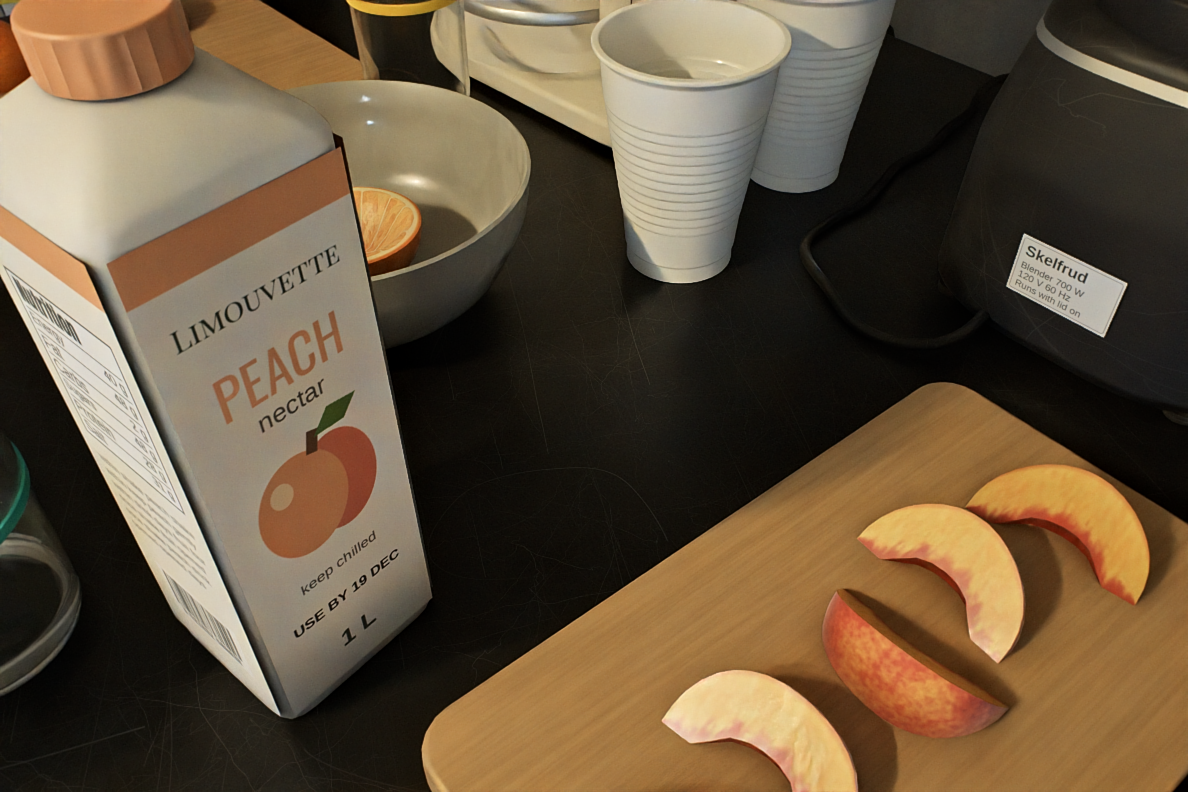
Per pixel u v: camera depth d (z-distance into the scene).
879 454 0.431
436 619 0.395
